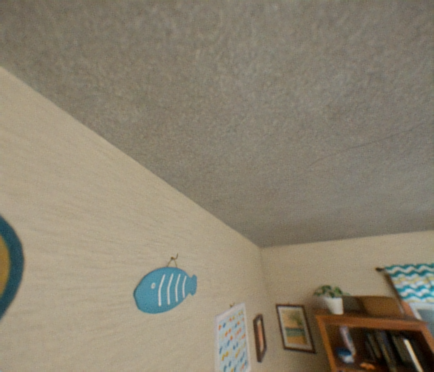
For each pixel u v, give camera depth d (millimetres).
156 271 466
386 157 538
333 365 1209
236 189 704
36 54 270
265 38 260
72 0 219
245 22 243
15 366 223
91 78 304
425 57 289
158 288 453
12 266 218
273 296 1882
